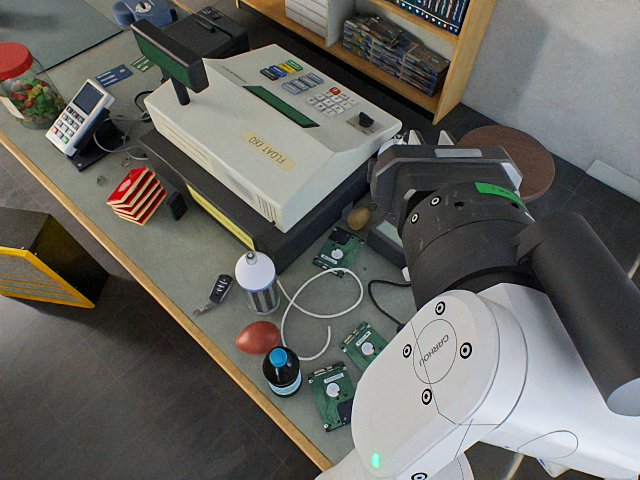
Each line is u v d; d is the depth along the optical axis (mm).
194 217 931
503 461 1519
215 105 824
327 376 754
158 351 1706
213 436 1552
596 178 2154
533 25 1900
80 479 1484
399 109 2402
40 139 1041
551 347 193
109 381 1647
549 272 210
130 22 1260
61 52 1198
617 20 1680
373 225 850
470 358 179
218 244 897
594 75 1863
